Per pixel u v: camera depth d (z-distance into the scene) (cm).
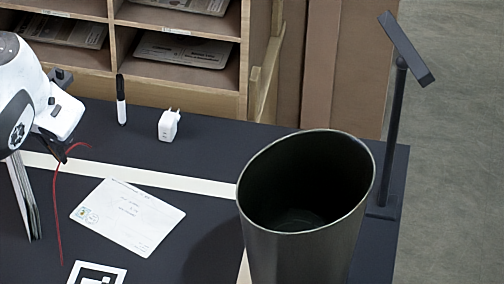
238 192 219.7
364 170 228.7
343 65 338.0
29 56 187.9
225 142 268.1
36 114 195.8
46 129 195.9
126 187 258.6
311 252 219.0
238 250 248.7
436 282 354.1
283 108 353.2
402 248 362.0
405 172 263.6
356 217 220.9
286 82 346.1
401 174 263.2
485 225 368.5
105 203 255.3
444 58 415.9
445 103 401.8
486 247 363.0
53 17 315.4
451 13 431.0
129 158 264.3
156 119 272.1
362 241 251.0
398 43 225.9
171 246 249.0
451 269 357.3
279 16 318.6
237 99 297.3
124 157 264.5
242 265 246.2
